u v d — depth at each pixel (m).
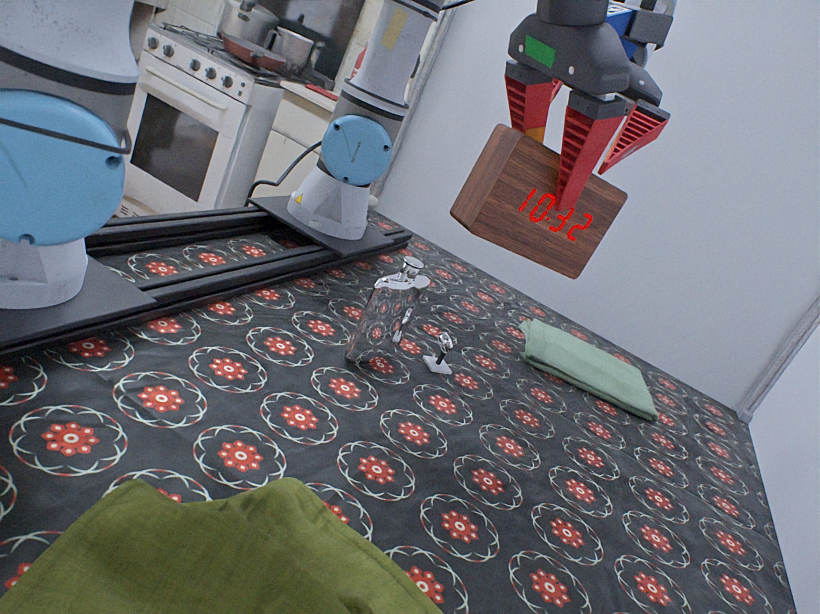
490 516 0.573
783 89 1.030
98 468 0.438
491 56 1.197
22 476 0.407
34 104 0.336
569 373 0.925
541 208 0.581
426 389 0.736
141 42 3.017
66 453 0.438
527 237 0.590
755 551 0.718
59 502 0.401
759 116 1.050
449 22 1.208
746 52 1.040
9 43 0.329
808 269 1.064
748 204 1.080
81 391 0.498
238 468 0.494
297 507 0.466
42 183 0.356
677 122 1.098
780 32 1.017
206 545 0.378
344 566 0.449
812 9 0.995
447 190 1.280
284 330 0.721
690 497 0.771
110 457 0.451
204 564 0.378
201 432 0.513
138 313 0.605
